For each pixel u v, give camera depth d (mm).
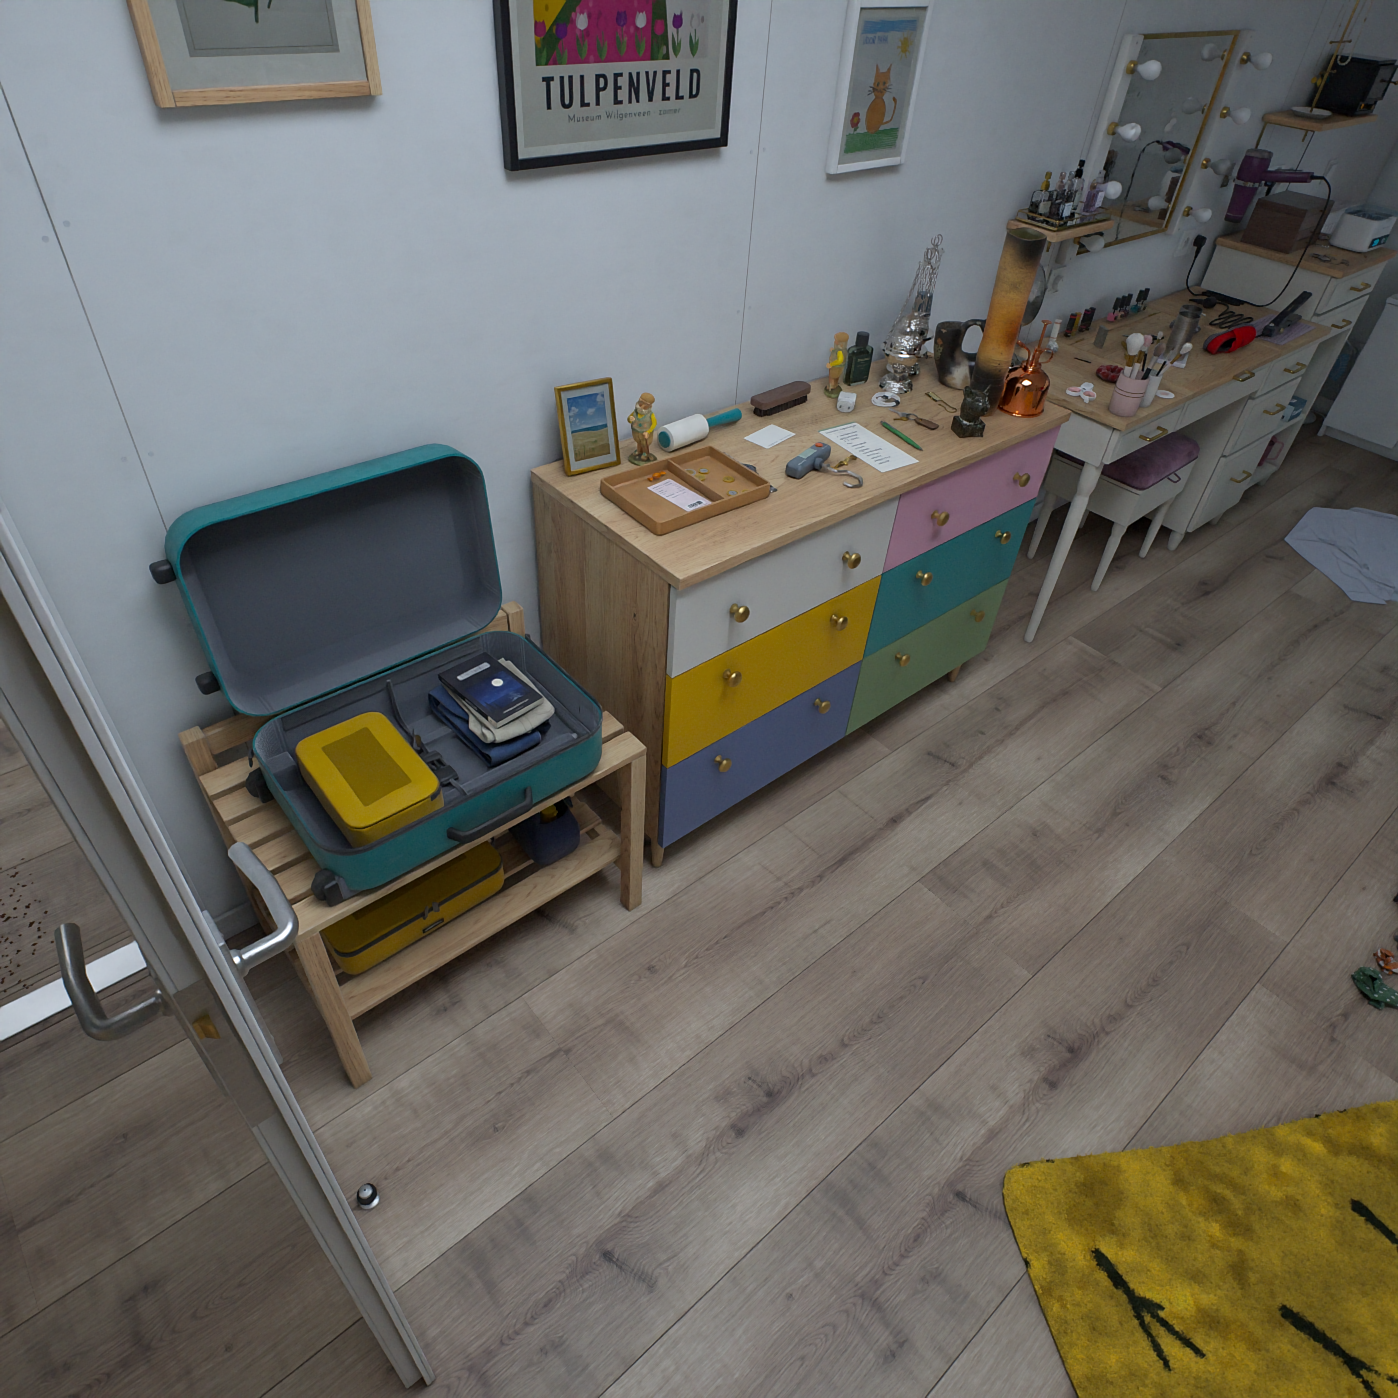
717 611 1678
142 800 529
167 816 1695
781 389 2058
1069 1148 1718
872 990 1942
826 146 1862
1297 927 2131
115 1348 1404
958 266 2359
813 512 1729
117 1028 696
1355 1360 1479
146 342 1264
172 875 571
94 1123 1648
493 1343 1437
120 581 1413
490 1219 1569
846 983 1951
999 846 2262
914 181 2084
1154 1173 1683
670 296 1808
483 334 1589
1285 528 3557
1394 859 2307
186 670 1564
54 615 1372
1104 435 2427
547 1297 1488
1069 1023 1911
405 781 1501
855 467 1876
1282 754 2577
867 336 2120
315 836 1520
